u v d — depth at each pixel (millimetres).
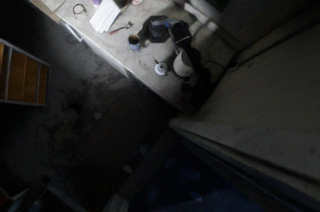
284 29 749
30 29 2066
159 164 2109
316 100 324
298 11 690
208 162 1075
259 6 587
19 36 2054
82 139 2068
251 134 442
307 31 528
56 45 2081
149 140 2112
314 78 369
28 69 1805
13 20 2054
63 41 2087
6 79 1327
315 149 242
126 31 1231
